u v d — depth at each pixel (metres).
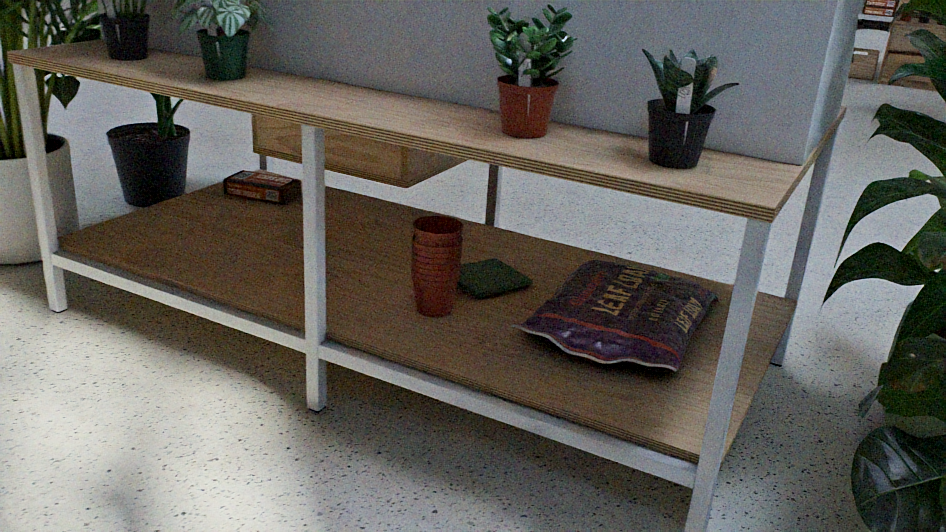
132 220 2.184
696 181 1.256
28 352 1.906
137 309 2.124
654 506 1.543
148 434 1.653
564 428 1.470
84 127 3.596
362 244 2.126
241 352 1.960
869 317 2.328
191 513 1.455
